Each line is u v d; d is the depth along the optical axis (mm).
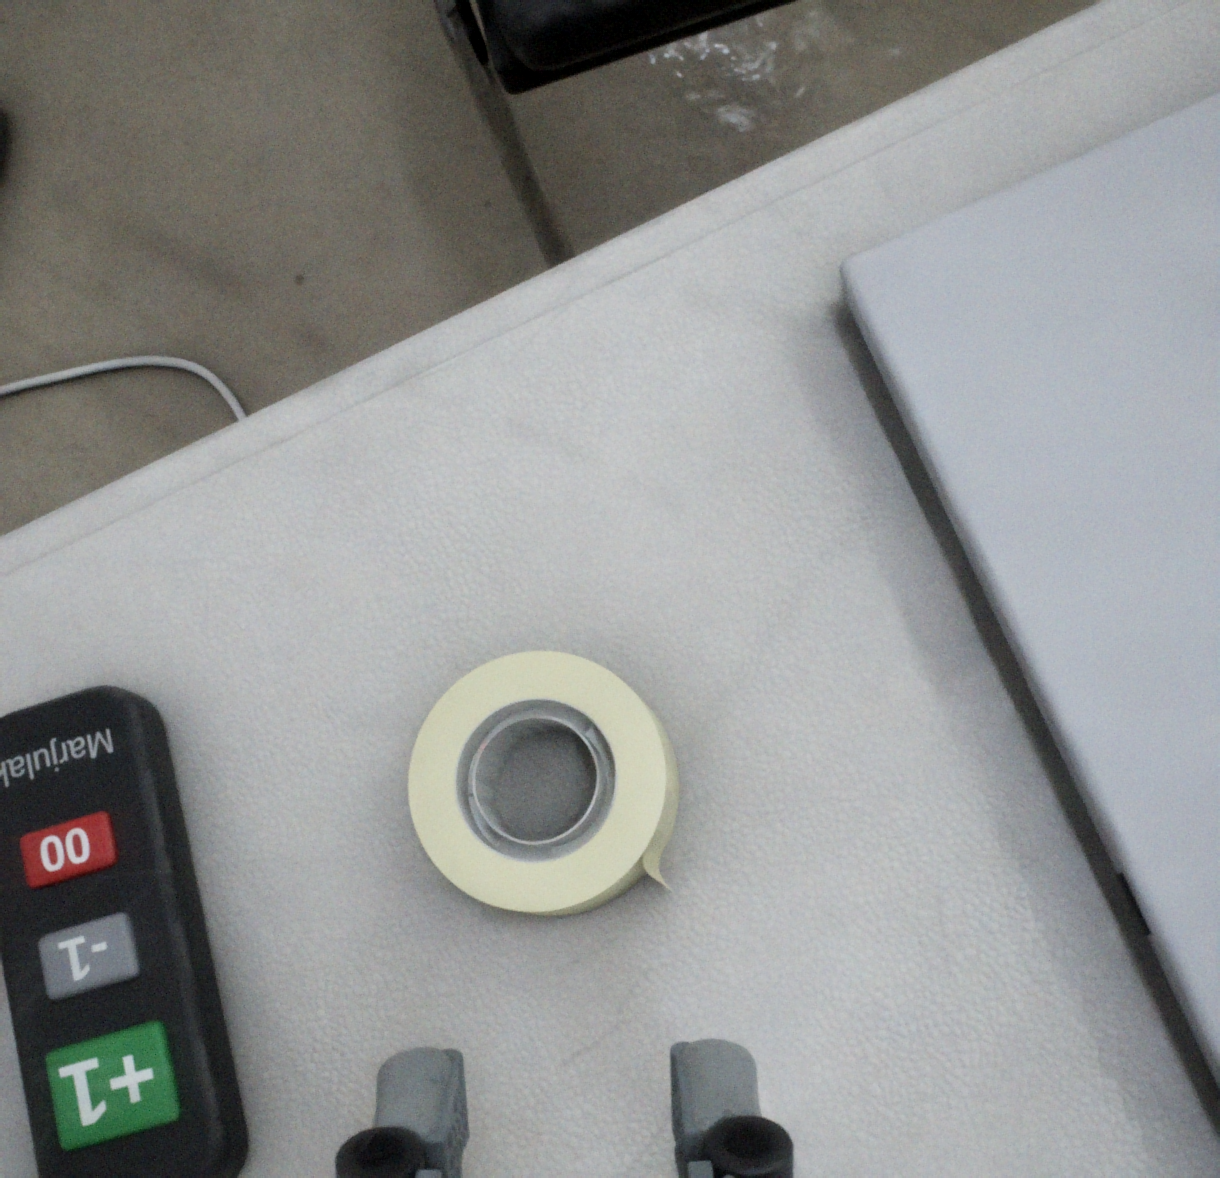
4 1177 379
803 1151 348
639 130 1227
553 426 393
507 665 363
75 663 403
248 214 1274
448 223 1240
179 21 1323
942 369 357
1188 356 348
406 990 371
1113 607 340
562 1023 363
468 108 1257
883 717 364
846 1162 346
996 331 357
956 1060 346
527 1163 358
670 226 400
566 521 388
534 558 387
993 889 352
